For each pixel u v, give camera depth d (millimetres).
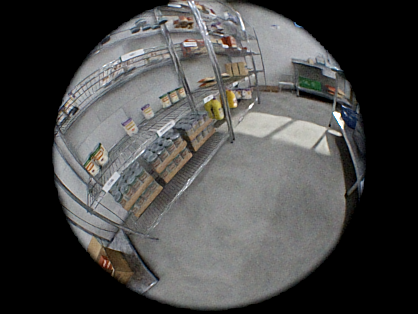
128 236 642
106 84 384
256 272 327
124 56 222
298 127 1084
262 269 330
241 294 216
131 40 382
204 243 564
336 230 227
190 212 761
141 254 513
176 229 674
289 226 473
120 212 739
